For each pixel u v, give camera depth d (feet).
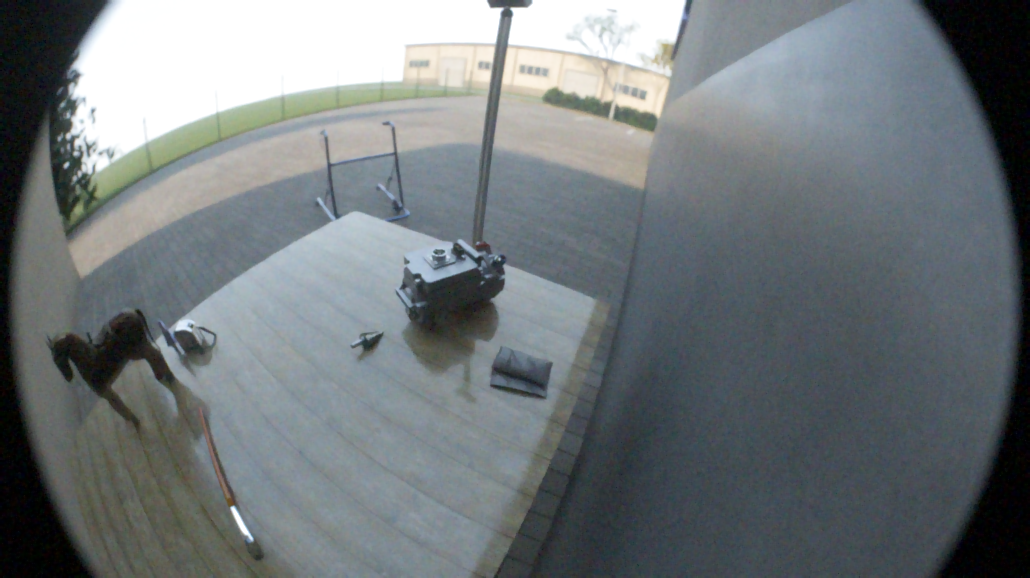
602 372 5.203
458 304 1.978
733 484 0.721
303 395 1.446
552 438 1.538
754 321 1.033
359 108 30.442
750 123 1.496
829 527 0.278
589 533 1.782
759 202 1.241
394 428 1.437
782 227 0.965
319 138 16.568
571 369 1.925
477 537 1.092
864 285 0.442
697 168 3.020
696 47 5.337
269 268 2.206
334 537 0.941
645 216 8.656
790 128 0.936
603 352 5.577
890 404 0.267
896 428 0.227
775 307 0.898
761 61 1.274
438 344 1.921
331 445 1.280
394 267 2.464
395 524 1.067
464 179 11.633
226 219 7.433
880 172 0.371
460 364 1.830
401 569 0.913
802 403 0.580
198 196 8.812
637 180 16.366
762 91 1.287
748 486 0.643
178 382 1.188
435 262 1.802
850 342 0.459
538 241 8.438
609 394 3.795
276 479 1.050
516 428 1.559
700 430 1.135
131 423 0.795
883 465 0.223
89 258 4.139
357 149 14.264
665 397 1.773
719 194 1.985
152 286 4.506
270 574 0.684
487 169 2.132
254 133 20.105
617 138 31.424
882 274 0.375
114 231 5.904
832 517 0.287
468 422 1.544
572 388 1.811
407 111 27.998
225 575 0.557
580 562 1.579
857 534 0.194
